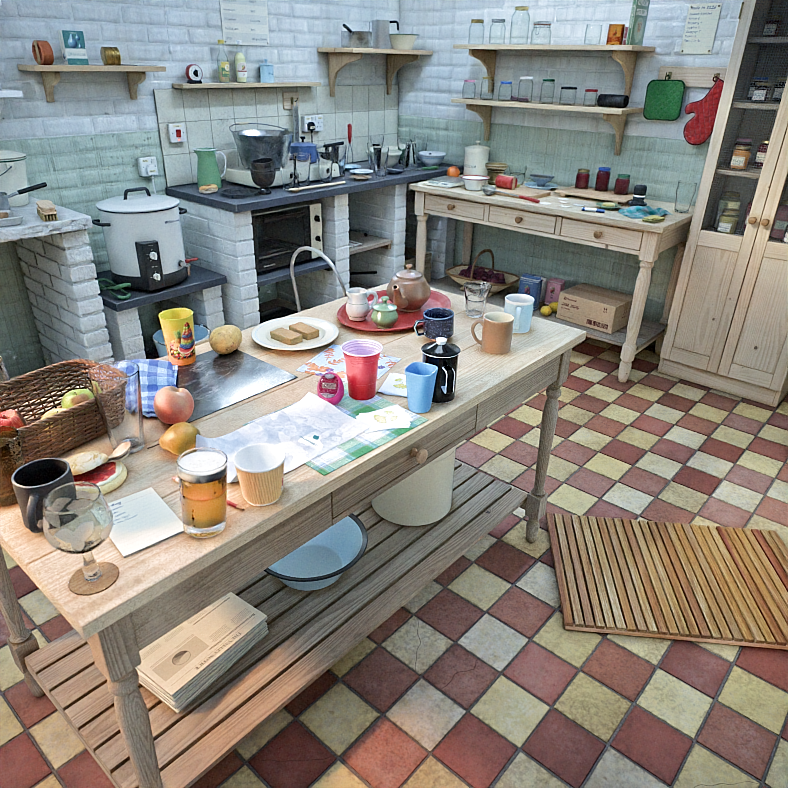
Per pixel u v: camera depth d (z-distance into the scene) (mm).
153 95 3140
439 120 4217
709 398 3219
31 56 2704
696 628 1861
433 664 1775
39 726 1586
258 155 3287
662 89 3234
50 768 1497
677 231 3199
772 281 2951
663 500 2461
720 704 1678
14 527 1054
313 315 1945
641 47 3118
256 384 1525
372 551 1920
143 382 1452
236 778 1482
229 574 1112
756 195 2870
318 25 3715
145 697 1470
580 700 1680
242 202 3024
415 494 1966
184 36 3157
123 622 960
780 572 2073
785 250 2869
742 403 3178
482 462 2667
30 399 1343
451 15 3907
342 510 1303
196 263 3403
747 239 2954
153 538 1031
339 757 1534
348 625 1668
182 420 1334
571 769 1515
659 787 1483
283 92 3664
